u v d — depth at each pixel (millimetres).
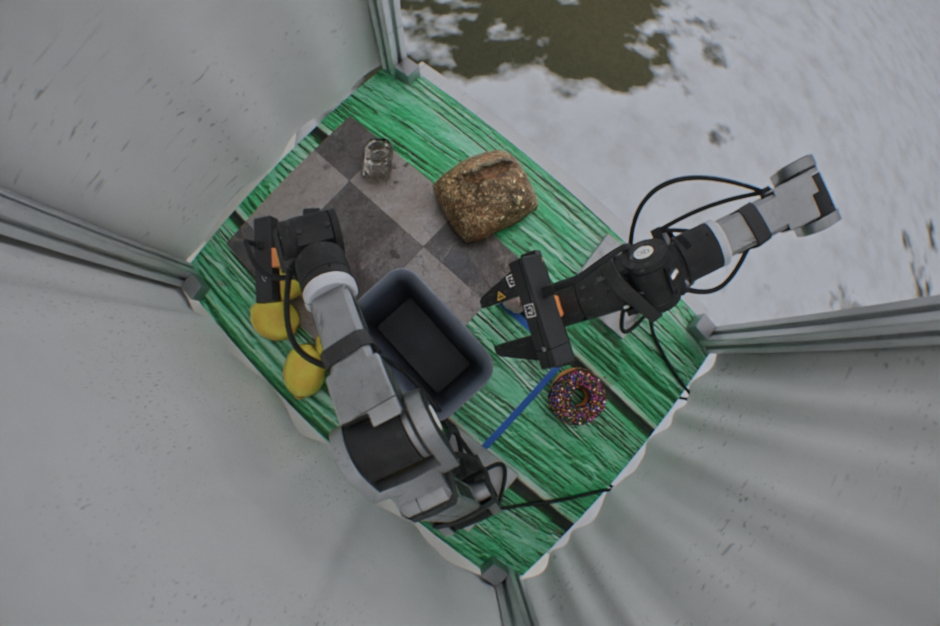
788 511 327
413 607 447
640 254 441
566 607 532
